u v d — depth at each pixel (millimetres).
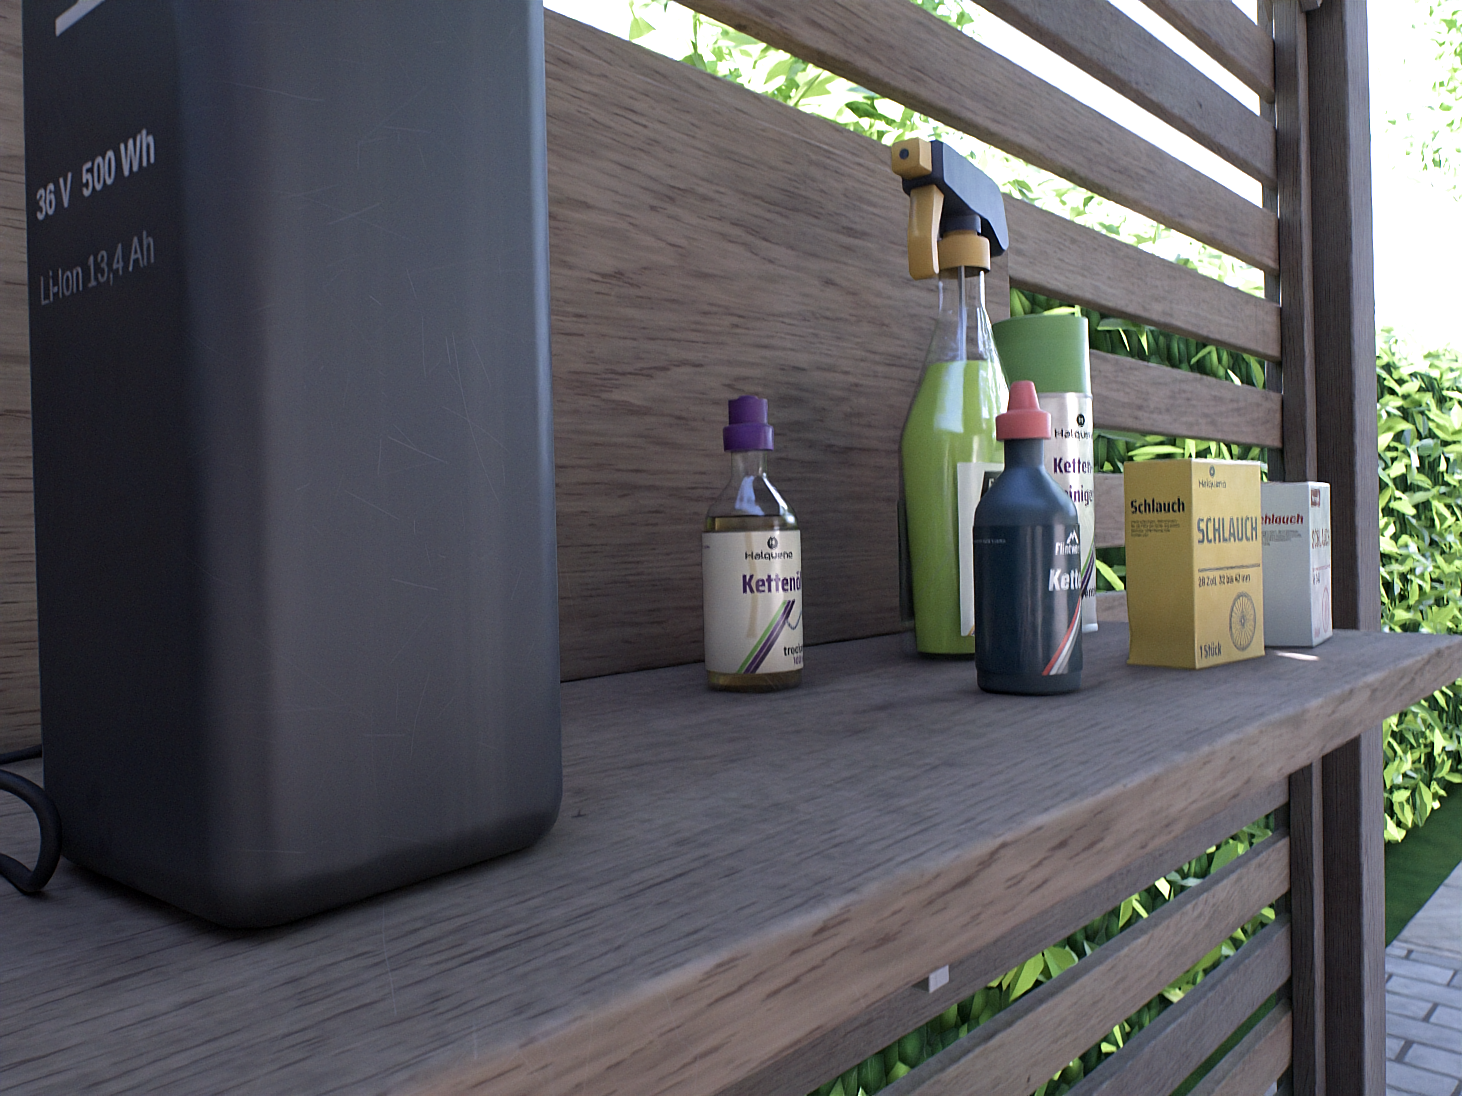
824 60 742
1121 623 733
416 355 207
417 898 208
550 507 235
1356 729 448
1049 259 950
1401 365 3300
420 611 207
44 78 215
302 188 188
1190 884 1845
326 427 192
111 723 202
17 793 203
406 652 204
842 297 661
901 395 704
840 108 1424
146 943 187
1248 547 529
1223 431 1247
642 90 545
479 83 219
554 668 236
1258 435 1332
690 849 236
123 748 200
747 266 600
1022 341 680
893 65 784
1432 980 2281
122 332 196
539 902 204
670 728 382
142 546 193
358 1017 156
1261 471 2317
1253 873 1306
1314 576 573
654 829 252
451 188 214
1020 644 431
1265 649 568
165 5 183
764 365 609
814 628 638
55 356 215
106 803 205
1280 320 1398
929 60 818
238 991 166
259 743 183
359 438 197
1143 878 1079
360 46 198
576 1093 156
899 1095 787
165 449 186
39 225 218
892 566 695
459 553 214
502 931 189
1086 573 681
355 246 197
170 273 184
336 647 193
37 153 218
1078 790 279
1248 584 529
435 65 211
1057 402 673
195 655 183
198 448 182
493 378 221
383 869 201
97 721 206
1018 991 1450
